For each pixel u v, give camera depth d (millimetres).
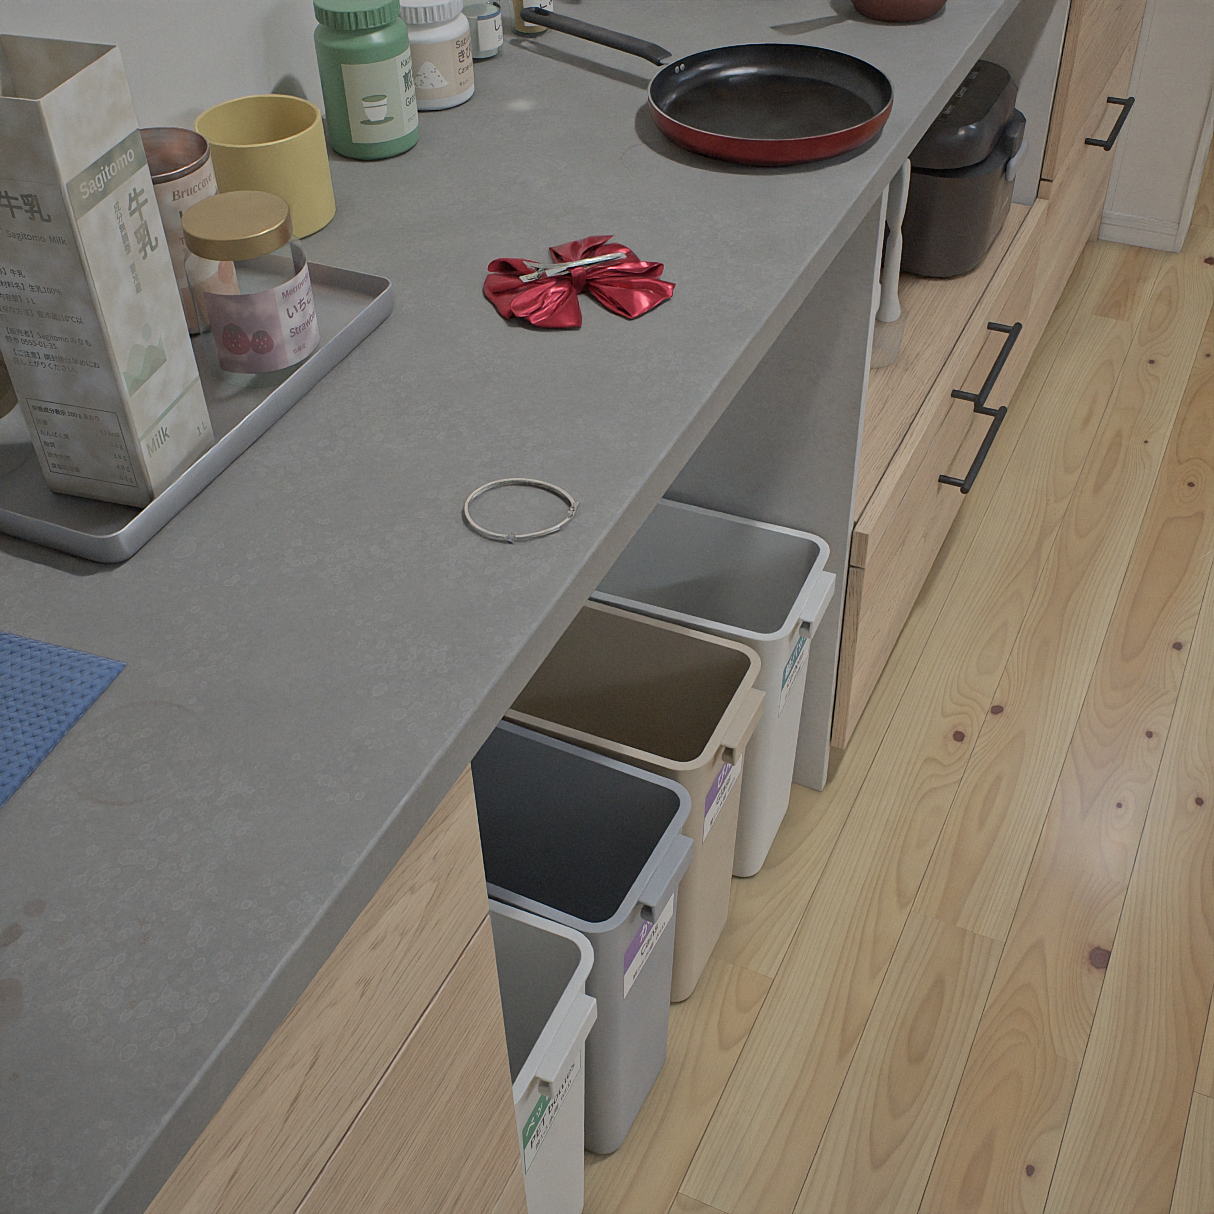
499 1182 988
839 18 1379
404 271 1038
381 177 1151
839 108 1213
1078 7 1953
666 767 1329
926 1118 1499
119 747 699
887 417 1732
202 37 1090
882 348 1845
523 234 1075
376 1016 733
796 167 1146
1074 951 1645
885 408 1746
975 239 1924
